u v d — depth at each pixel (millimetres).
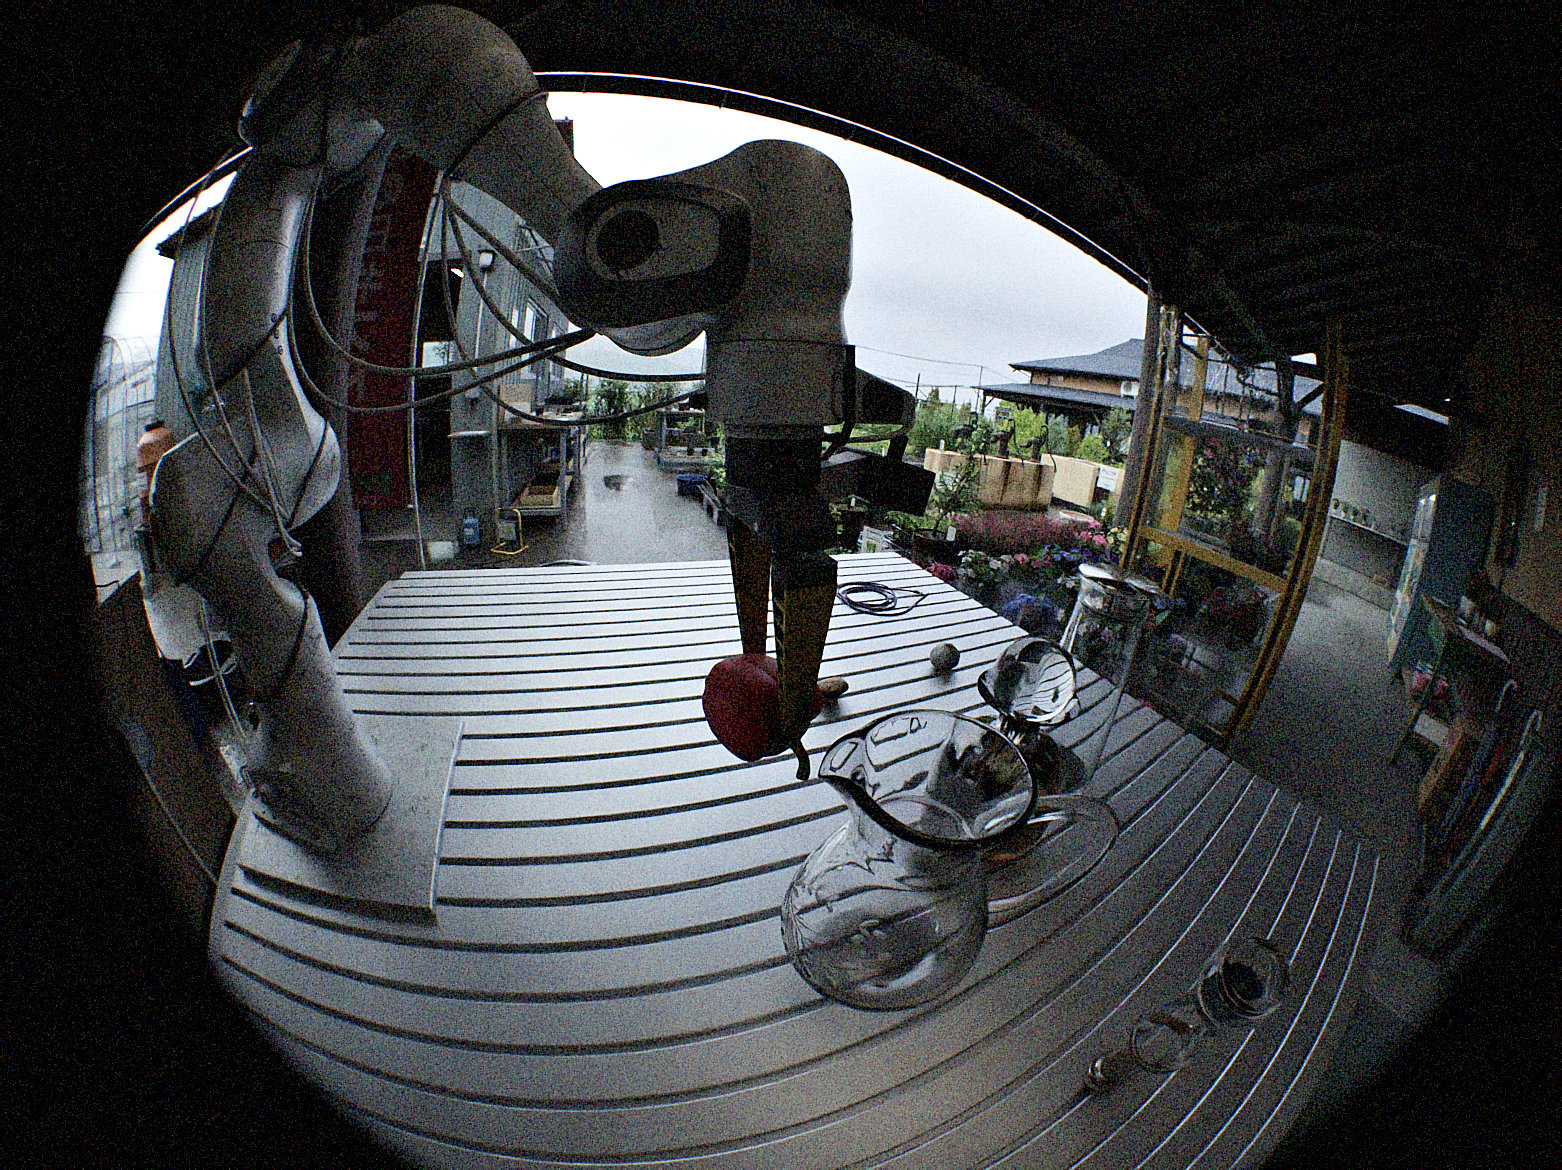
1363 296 1974
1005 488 6304
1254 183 1489
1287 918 233
